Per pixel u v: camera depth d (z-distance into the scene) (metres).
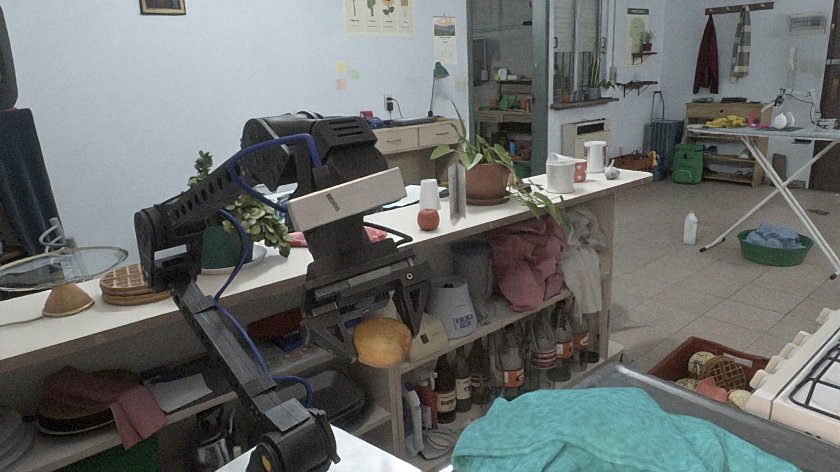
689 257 3.845
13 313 1.117
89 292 1.214
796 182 5.713
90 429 1.146
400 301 0.515
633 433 0.630
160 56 3.081
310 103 3.723
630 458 0.605
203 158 1.456
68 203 2.926
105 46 2.901
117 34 2.926
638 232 4.459
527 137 6.956
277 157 0.531
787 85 5.592
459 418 2.035
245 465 0.929
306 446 0.709
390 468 0.908
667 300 3.177
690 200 5.387
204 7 3.181
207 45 3.231
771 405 0.796
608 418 0.650
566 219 1.729
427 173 4.478
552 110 5.376
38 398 1.229
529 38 6.609
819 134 3.261
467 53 4.536
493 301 2.056
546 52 5.151
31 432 1.134
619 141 6.241
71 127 2.871
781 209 4.929
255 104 3.482
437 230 1.562
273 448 0.725
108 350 1.306
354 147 0.501
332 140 0.481
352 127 0.506
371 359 0.485
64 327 1.042
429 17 4.224
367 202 0.433
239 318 1.507
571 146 5.480
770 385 0.828
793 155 5.686
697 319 2.927
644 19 6.113
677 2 6.235
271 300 1.560
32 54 2.707
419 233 1.541
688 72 6.312
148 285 0.872
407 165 4.331
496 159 1.917
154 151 3.154
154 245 0.831
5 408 1.145
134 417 1.143
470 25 4.493
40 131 2.788
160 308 1.111
